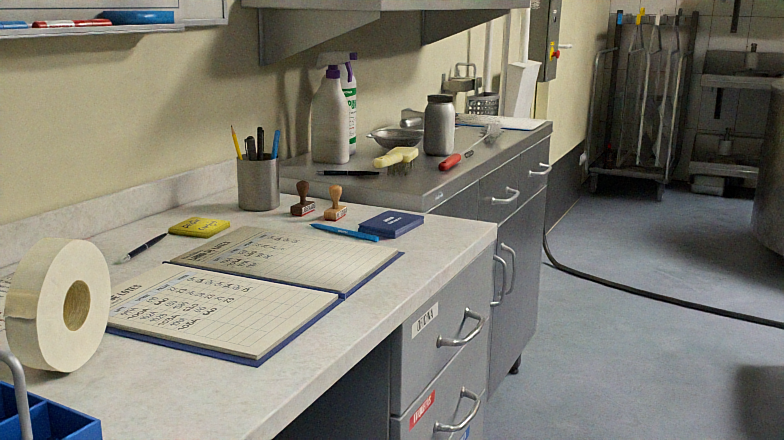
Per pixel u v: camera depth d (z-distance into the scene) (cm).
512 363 239.9
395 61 230.6
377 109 223.8
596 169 502.8
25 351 75.9
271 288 103.4
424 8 162.7
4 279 107.4
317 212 143.7
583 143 485.0
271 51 165.8
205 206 146.5
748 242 419.8
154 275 107.5
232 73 158.5
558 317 316.3
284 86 177.0
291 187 162.7
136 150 136.2
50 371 81.7
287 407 76.9
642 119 488.7
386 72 225.9
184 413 73.9
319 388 82.7
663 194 506.9
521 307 240.7
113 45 127.9
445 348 122.0
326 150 175.5
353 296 103.5
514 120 241.4
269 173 142.3
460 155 179.0
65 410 66.9
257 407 75.2
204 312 95.2
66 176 122.7
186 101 146.6
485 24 302.8
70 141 122.4
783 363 278.9
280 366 83.6
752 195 523.0
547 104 384.7
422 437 117.6
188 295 100.5
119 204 132.0
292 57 178.4
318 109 173.4
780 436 231.7
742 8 515.3
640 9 503.3
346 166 173.9
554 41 361.5
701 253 400.1
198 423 72.2
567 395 253.9
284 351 87.2
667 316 319.1
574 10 409.2
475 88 270.2
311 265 112.2
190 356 85.6
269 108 172.6
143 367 82.9
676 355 283.9
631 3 544.6
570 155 452.1
